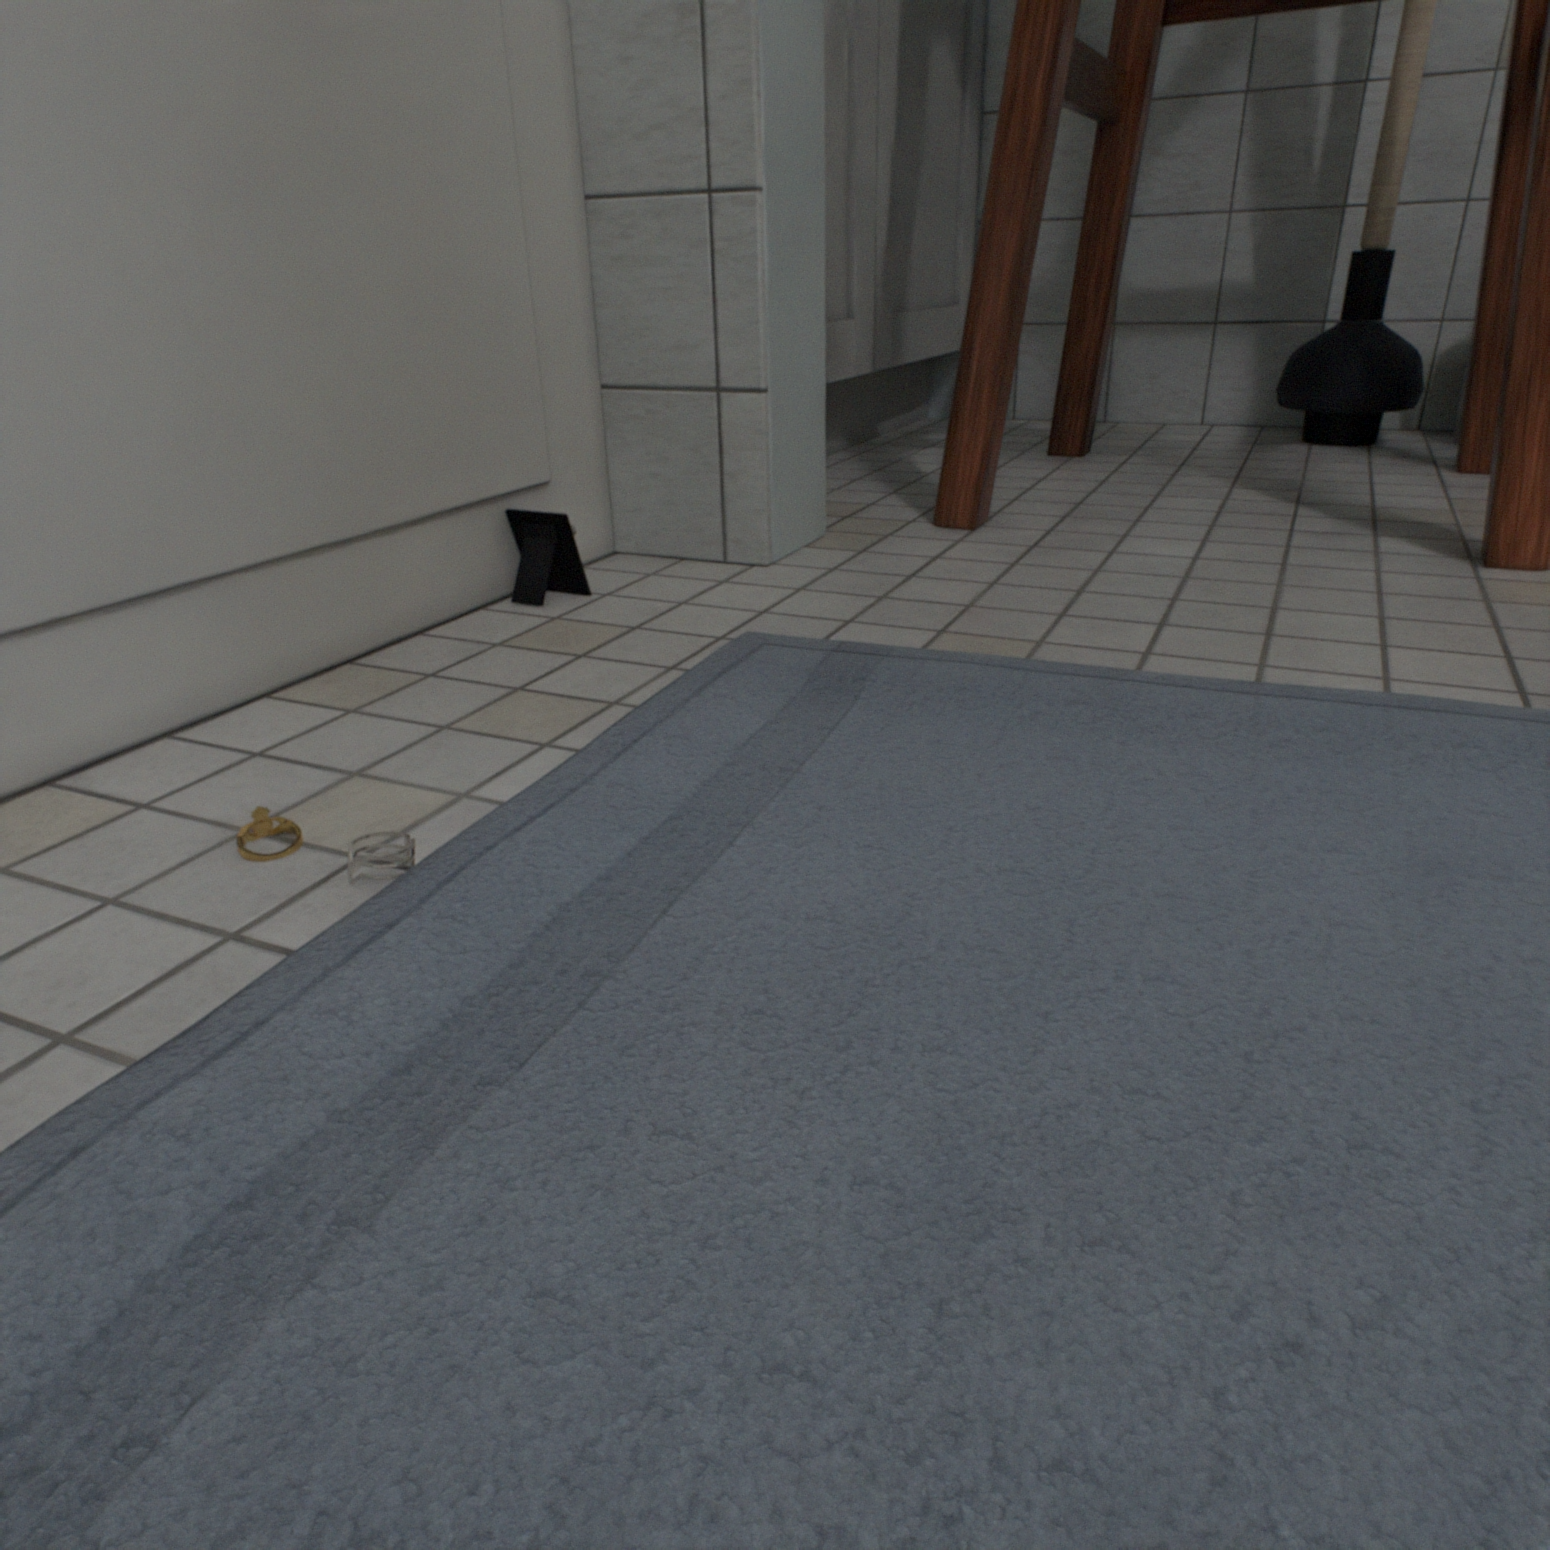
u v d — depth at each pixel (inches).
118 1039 11.38
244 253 18.62
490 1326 7.61
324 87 19.56
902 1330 7.55
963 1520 6.42
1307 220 46.17
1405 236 45.04
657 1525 6.37
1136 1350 7.39
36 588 16.39
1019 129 28.60
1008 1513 6.45
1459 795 14.71
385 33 20.57
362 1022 10.31
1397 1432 6.86
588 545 29.04
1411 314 45.91
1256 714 16.73
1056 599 25.34
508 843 13.28
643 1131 9.33
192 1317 7.69
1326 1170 8.80
